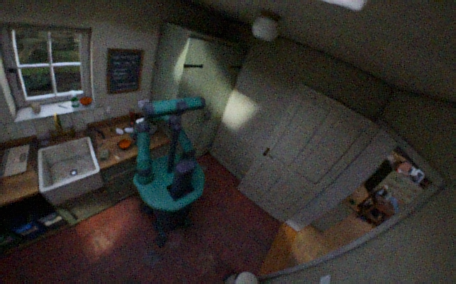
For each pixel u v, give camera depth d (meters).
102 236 0.949
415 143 0.555
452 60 0.199
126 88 1.373
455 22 0.120
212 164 2.475
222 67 1.707
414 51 0.307
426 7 0.148
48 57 0.794
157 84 1.548
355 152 1.197
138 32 1.214
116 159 1.069
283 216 1.751
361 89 1.250
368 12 0.294
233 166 2.408
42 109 0.817
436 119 0.467
